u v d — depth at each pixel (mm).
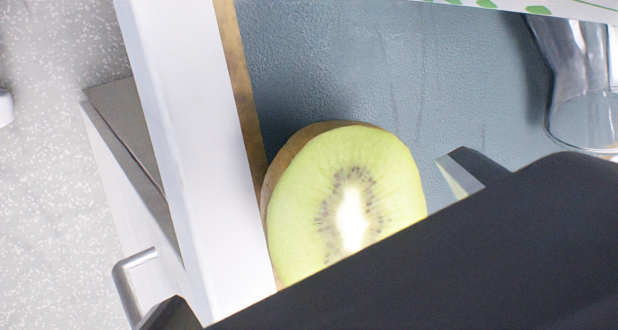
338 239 144
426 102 202
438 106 205
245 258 171
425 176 207
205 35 154
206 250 164
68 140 953
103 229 1006
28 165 926
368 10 182
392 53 190
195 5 151
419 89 199
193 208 160
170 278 368
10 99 788
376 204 146
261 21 162
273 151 171
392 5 187
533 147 238
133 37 155
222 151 162
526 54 227
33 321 962
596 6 101
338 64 179
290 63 170
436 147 207
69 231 975
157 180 428
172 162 157
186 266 190
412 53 195
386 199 147
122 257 1032
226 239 167
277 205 136
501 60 220
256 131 167
